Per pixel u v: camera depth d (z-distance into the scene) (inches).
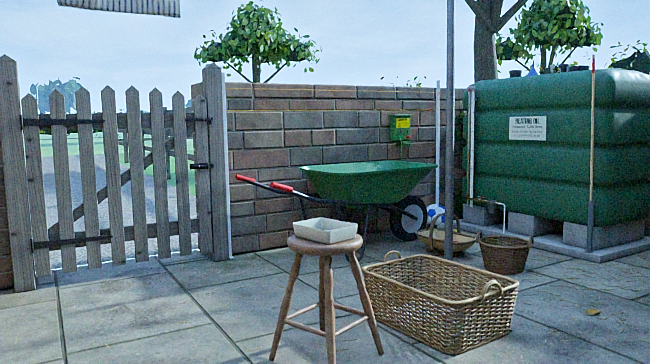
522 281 106.23
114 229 112.34
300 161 139.30
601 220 120.26
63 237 107.23
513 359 71.66
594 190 121.20
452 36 110.00
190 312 91.91
